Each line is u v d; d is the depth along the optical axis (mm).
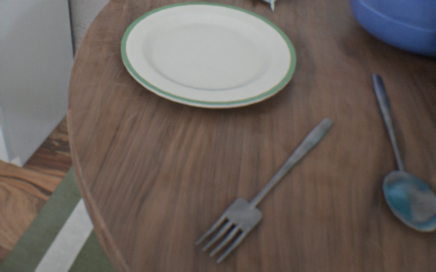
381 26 522
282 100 482
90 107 474
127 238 352
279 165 410
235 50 548
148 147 428
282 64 509
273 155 420
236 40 565
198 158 417
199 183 394
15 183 1280
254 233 355
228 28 588
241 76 506
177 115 464
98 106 476
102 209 373
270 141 434
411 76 514
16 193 1253
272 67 506
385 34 523
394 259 337
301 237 352
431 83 504
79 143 433
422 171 403
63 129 1453
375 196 382
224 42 562
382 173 402
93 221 378
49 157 1358
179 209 373
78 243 1126
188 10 609
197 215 368
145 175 401
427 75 515
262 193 381
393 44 526
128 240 350
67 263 1084
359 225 360
